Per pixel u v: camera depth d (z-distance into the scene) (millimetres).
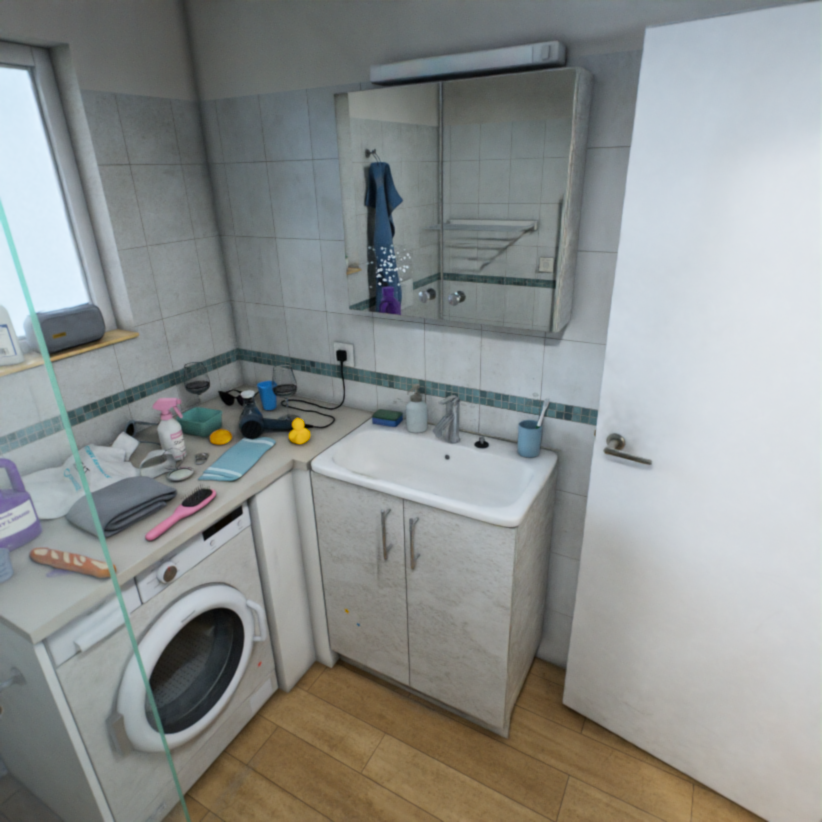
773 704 1380
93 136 1617
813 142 981
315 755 1743
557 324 1417
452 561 1541
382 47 1523
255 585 1743
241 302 2155
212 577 1569
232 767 1715
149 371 1919
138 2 1664
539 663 2041
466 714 1833
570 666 1767
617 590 1558
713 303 1165
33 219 1638
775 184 1034
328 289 1921
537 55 1278
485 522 1432
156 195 1826
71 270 1760
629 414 1363
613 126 1320
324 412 2029
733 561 1322
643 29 1224
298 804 1610
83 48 1552
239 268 2094
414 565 1571
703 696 1498
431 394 1867
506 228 1381
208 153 1964
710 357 1204
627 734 1713
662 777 1652
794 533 1216
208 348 2129
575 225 1396
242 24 1710
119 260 1753
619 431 1394
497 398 1747
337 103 1483
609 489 1467
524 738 1776
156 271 1875
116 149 1683
